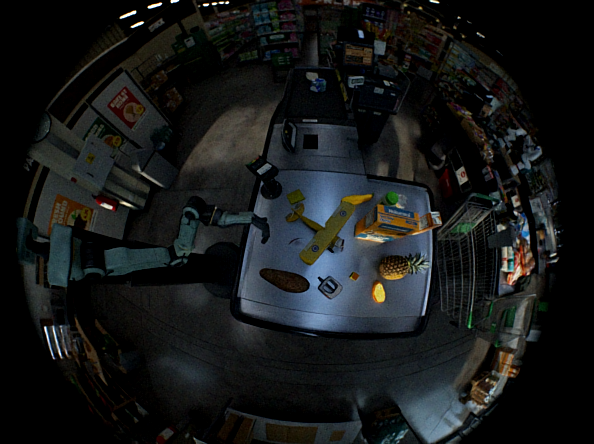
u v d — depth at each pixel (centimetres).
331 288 69.8
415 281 66.4
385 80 96.7
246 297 74.6
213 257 140.9
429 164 164.1
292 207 83.8
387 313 64.6
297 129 97.2
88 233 31.7
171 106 234.7
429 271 65.9
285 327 66.9
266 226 54.7
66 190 67.6
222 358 138.2
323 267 74.6
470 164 84.9
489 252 64.4
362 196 77.0
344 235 77.3
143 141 196.6
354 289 70.2
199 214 46.4
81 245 23.0
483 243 73.7
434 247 66.5
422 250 69.8
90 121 73.9
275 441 77.5
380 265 66.9
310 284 73.2
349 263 73.6
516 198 77.1
